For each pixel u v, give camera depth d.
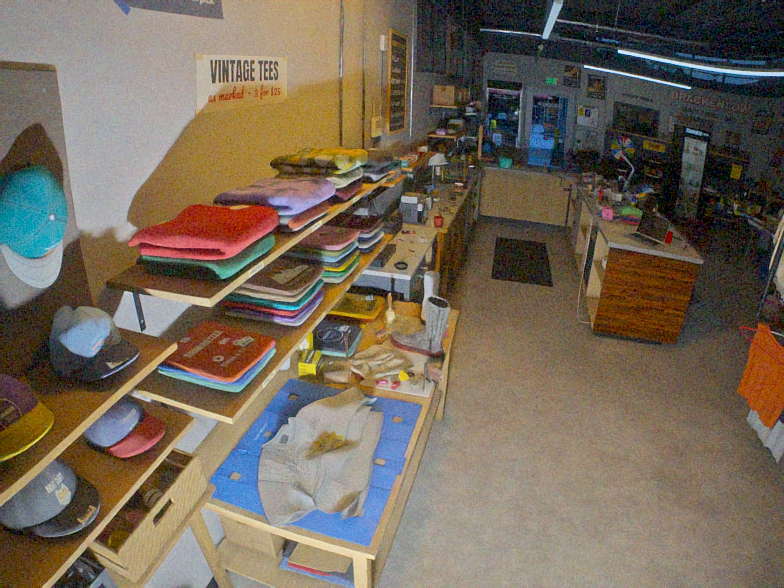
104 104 0.934
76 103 0.849
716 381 3.168
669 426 2.735
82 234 0.966
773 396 2.042
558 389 3.167
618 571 1.805
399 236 3.266
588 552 1.933
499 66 10.005
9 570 0.637
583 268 4.807
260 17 1.488
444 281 4.189
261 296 1.526
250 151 1.659
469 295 4.528
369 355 2.135
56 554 0.670
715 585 1.672
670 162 7.630
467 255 5.522
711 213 7.654
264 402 1.824
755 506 2.043
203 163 1.400
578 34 9.035
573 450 2.606
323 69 2.114
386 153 2.164
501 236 6.233
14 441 0.594
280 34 1.657
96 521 0.751
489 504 2.268
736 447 2.474
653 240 3.463
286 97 1.828
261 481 1.435
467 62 7.240
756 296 4.775
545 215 6.510
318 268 1.662
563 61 9.479
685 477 2.301
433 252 3.456
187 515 1.077
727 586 1.666
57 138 0.811
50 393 0.771
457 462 2.554
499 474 2.461
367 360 2.071
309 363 1.954
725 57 8.165
